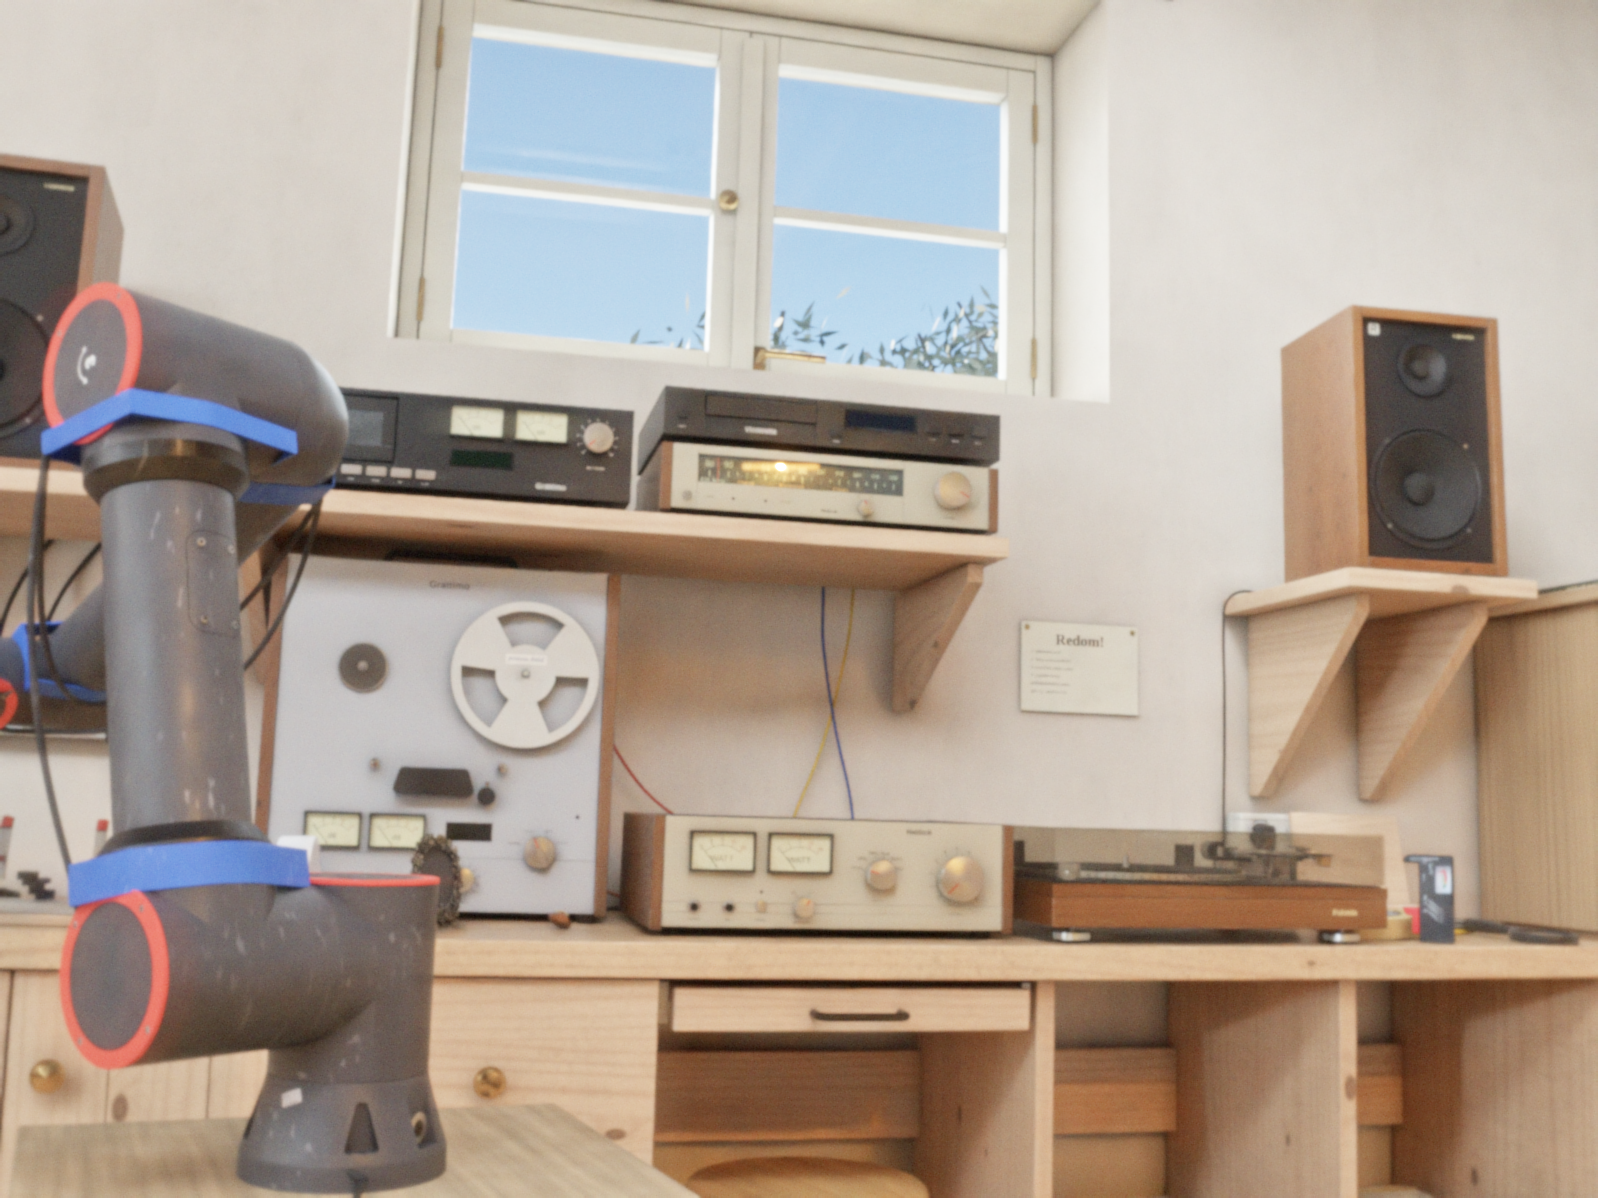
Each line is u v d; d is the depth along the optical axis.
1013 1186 1.802
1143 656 2.365
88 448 1.066
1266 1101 2.002
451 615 1.882
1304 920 1.835
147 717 1.012
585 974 1.628
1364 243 2.551
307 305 2.153
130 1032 0.946
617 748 2.169
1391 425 2.139
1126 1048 2.243
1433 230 2.586
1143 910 1.791
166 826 0.990
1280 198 2.526
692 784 2.186
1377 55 2.608
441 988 1.607
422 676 1.865
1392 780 2.432
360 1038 1.069
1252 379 2.470
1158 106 2.498
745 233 2.546
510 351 2.209
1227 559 2.418
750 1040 2.157
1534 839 2.317
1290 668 2.273
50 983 1.524
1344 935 1.867
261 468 1.162
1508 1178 2.082
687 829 1.737
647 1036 1.647
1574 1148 1.964
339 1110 1.054
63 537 1.985
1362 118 2.584
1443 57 2.639
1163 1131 2.273
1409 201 2.583
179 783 1.003
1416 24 2.635
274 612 1.830
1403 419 2.143
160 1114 1.531
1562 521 2.568
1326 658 2.180
